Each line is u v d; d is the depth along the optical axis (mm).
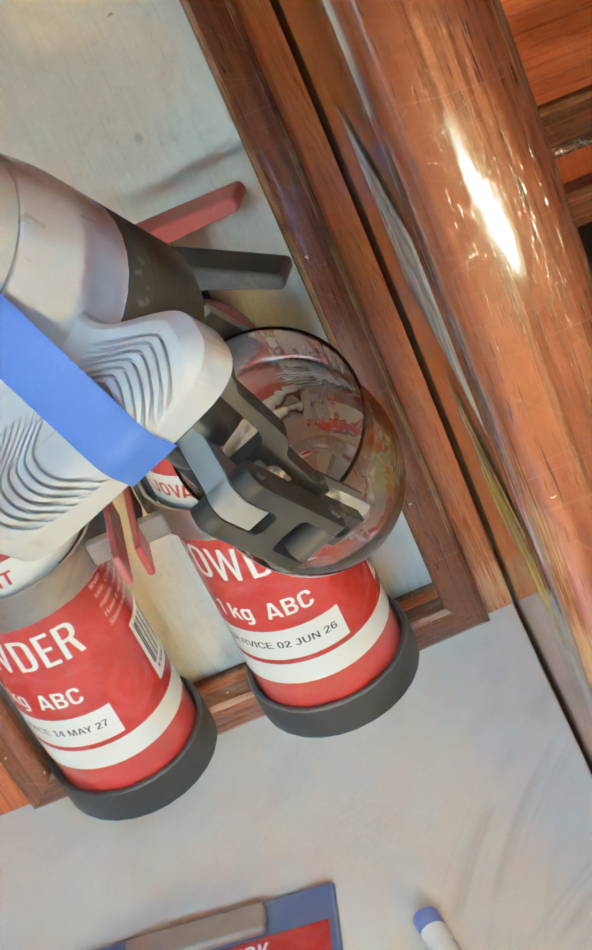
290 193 853
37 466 511
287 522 591
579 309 434
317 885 935
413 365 939
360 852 943
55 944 965
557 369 442
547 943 855
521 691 991
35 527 514
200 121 870
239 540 586
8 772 1023
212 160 883
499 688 998
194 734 986
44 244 503
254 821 986
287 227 864
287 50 826
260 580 914
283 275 825
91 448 502
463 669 1019
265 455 613
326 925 907
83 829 1027
